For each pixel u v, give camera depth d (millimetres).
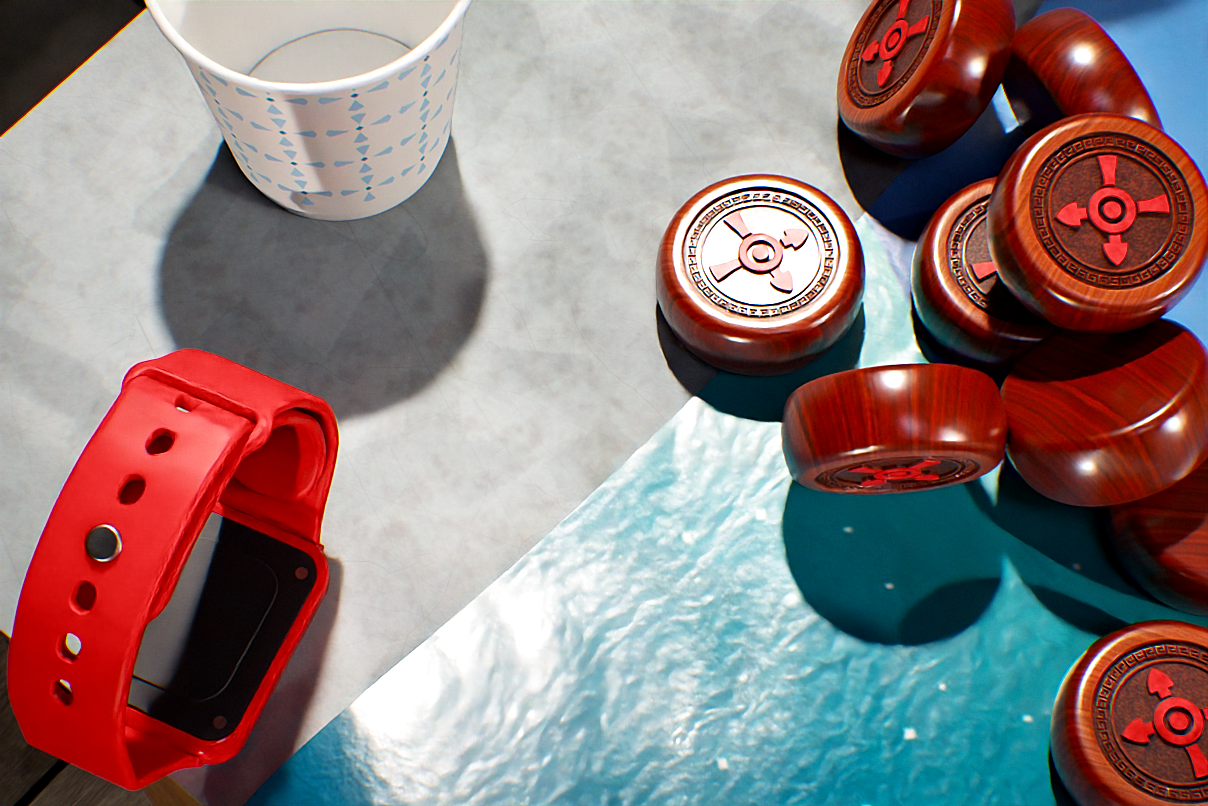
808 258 428
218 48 445
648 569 417
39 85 1277
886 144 440
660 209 452
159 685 397
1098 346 411
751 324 421
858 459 392
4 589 416
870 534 421
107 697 350
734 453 428
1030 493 424
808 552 419
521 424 431
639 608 414
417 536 421
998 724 405
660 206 452
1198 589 401
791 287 424
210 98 416
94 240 448
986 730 404
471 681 404
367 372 436
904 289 443
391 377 435
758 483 425
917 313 437
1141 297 398
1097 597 415
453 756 396
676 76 466
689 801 397
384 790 392
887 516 422
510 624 411
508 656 408
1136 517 405
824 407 394
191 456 350
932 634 412
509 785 395
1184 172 403
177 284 444
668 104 463
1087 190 403
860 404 390
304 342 438
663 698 406
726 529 421
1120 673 393
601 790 396
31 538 420
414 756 396
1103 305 397
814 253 428
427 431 430
